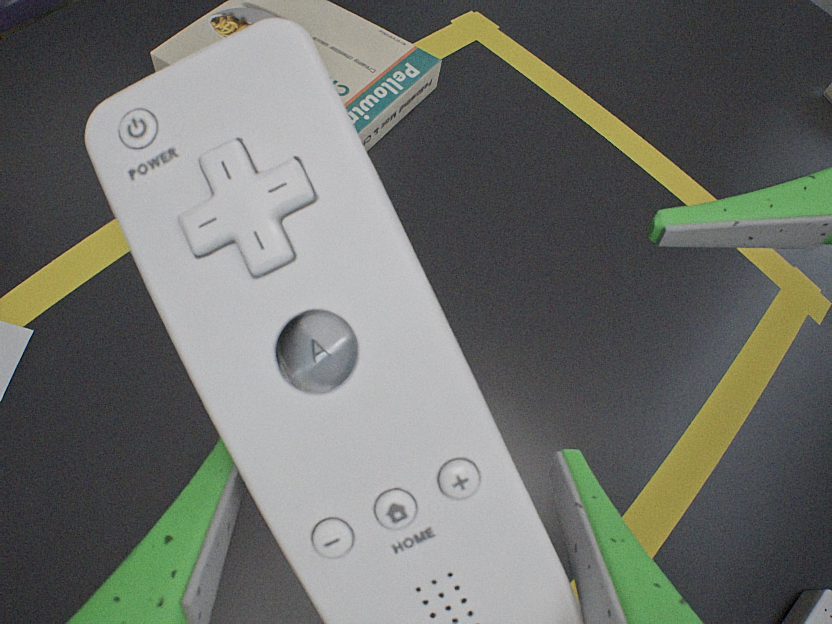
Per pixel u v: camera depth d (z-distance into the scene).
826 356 0.459
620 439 0.401
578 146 0.524
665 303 0.458
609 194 0.502
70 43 0.506
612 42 0.608
